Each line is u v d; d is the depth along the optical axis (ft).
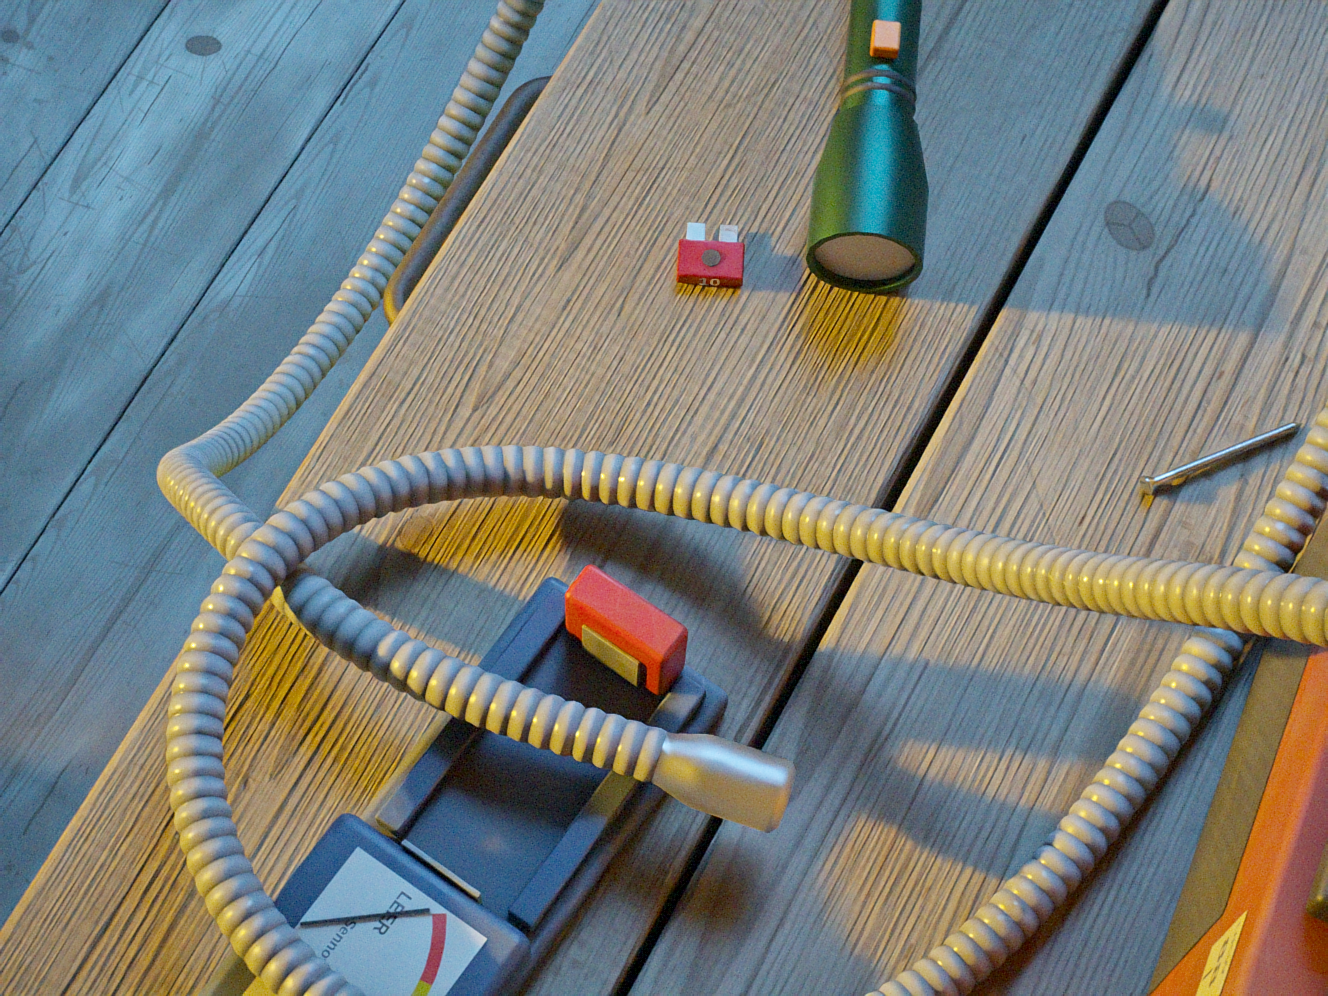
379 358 2.441
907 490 2.408
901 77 2.483
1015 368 2.456
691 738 2.203
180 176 5.671
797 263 2.491
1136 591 1.965
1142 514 2.404
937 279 2.489
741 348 2.456
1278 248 2.513
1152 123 2.562
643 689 2.291
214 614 2.197
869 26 2.508
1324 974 1.745
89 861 2.252
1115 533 2.396
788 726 2.316
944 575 2.174
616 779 2.239
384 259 2.941
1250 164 2.548
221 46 5.798
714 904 2.254
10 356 5.496
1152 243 2.511
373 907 2.143
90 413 5.452
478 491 2.335
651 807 2.263
